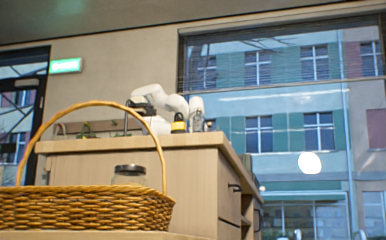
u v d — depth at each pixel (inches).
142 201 31.74
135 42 137.81
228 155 50.44
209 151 45.71
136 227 31.52
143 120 38.10
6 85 148.50
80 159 49.71
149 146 47.13
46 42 147.70
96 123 131.91
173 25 135.62
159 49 134.69
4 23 137.26
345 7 121.67
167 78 131.21
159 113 128.82
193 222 44.17
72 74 141.21
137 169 37.17
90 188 31.37
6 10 129.65
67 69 140.05
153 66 133.66
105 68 138.31
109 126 130.39
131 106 66.55
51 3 125.47
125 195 31.23
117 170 37.25
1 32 143.10
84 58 141.59
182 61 134.05
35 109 142.51
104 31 142.15
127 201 31.27
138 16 131.66
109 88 135.91
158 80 131.87
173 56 132.66
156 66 133.37
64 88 140.60
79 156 49.85
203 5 125.04
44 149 50.70
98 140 49.04
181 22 134.99
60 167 50.15
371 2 119.98
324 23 126.09
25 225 34.08
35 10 129.36
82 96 137.88
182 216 44.65
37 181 134.11
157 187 46.24
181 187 45.51
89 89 137.86
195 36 133.47
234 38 142.06
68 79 141.11
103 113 134.10
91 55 141.15
